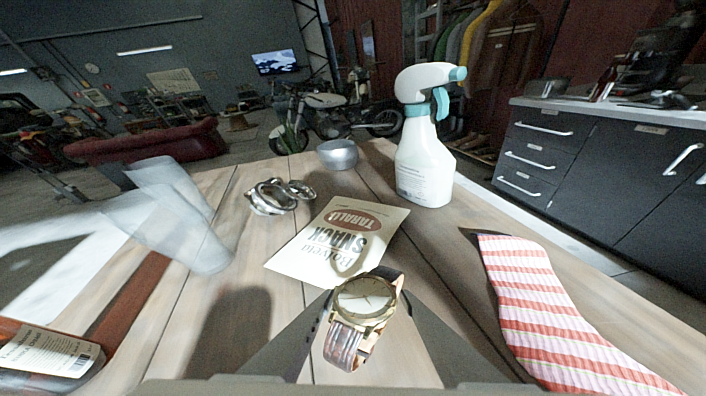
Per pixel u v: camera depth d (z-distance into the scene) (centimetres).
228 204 53.3
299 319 10.9
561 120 122.2
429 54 212.0
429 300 26.2
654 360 18.9
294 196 46.4
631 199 106.2
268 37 766.9
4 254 218.1
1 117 527.8
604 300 23.6
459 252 31.6
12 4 611.3
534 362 19.6
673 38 101.6
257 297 29.8
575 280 25.8
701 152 82.4
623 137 101.0
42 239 233.2
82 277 173.4
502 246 29.5
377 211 37.4
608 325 21.6
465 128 257.2
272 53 791.3
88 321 30.2
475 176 222.1
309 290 29.6
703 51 113.0
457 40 183.5
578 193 127.4
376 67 475.7
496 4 161.3
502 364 20.1
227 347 24.7
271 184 45.9
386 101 309.9
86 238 222.7
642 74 111.9
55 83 725.3
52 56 692.2
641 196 102.5
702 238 89.7
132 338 27.2
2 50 663.0
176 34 715.9
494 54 170.1
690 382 17.5
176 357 24.6
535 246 28.6
